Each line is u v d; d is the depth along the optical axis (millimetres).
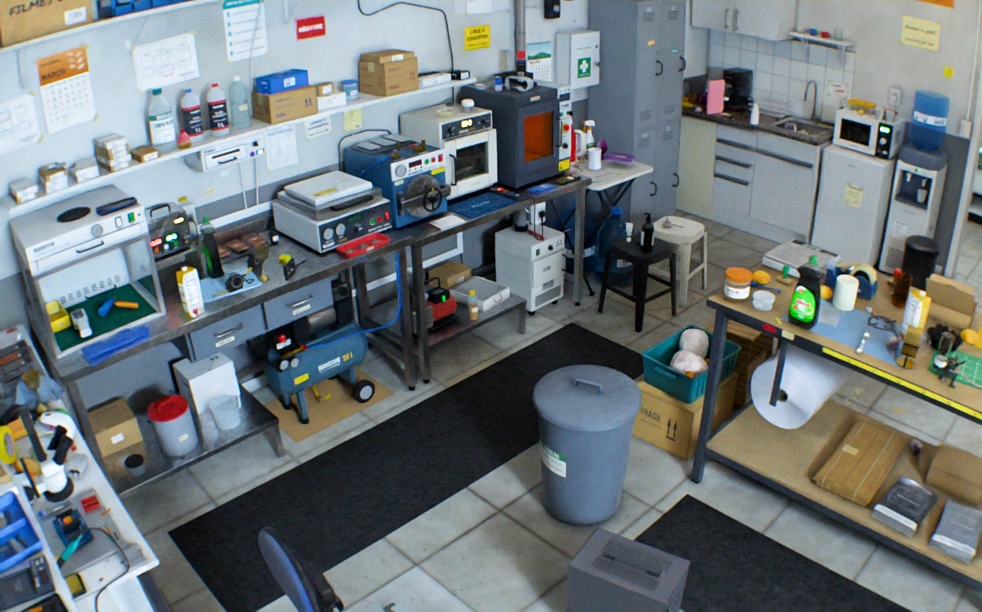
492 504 3156
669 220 4724
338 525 3025
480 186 4030
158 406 3012
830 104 5278
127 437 3094
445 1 3908
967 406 2159
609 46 4719
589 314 4596
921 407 3654
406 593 2713
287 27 3311
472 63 4208
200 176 3274
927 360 2411
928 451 2988
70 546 1554
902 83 4787
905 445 3038
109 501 1899
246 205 3509
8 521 1234
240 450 3449
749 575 2740
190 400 3358
